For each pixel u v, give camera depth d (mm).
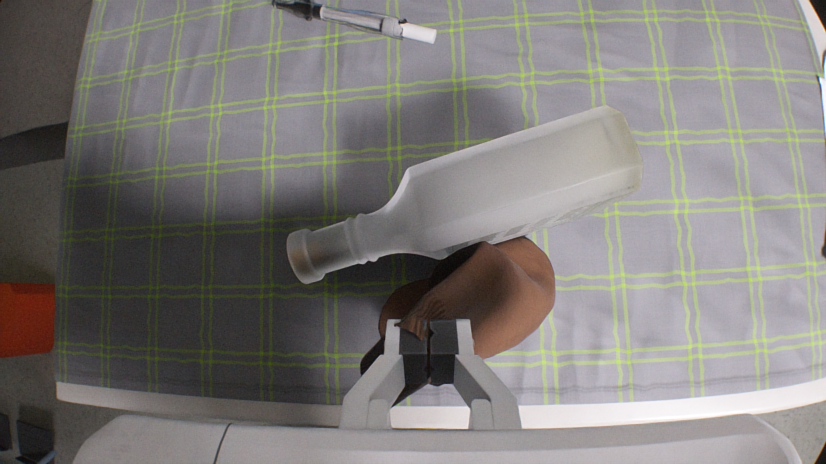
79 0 1483
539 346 228
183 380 256
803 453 921
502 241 234
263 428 105
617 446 95
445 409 232
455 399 231
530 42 250
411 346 135
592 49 244
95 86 295
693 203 225
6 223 1395
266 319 253
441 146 250
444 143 250
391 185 251
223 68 280
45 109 1430
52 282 1324
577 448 95
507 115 246
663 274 223
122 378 263
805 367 203
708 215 223
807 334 205
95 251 278
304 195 259
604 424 219
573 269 231
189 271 264
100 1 305
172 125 280
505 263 194
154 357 261
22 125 1443
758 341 210
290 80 270
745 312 213
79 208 284
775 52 227
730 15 233
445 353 132
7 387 1311
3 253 1381
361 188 254
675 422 99
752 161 222
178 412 255
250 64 276
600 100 239
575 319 227
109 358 266
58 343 273
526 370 227
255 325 253
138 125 285
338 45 268
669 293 221
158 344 261
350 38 268
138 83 290
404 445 99
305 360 246
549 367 226
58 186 1369
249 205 264
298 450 99
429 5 263
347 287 248
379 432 103
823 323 204
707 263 220
